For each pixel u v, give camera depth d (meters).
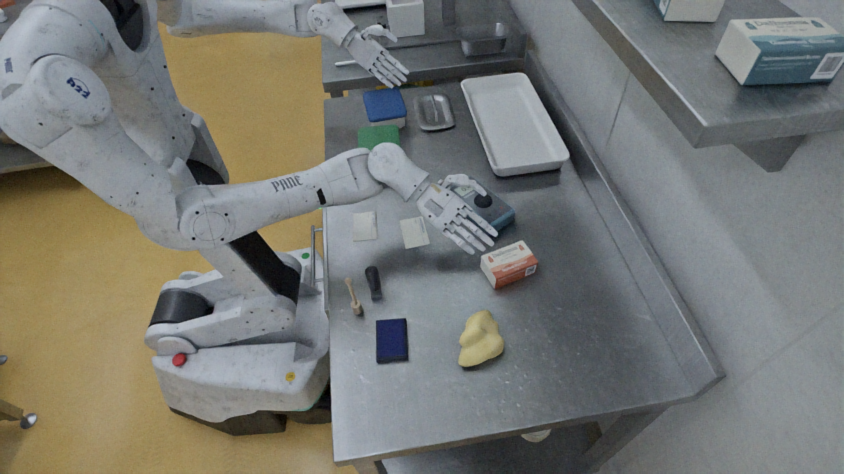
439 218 0.917
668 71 0.472
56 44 0.563
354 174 0.889
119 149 0.628
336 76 1.410
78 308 1.954
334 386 0.809
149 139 0.840
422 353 0.843
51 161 0.601
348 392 0.802
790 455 0.665
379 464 0.913
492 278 0.910
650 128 0.908
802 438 0.639
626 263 0.951
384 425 0.764
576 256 0.967
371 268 0.876
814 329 0.597
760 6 0.560
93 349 1.827
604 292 0.909
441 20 1.591
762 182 0.650
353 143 1.233
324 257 1.049
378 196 1.102
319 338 1.466
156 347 1.398
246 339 1.497
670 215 0.886
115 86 0.739
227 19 1.135
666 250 0.916
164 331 1.338
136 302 1.963
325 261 1.042
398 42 1.504
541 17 1.378
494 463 1.305
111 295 1.991
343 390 0.804
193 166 1.016
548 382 0.799
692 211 0.817
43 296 2.001
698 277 0.827
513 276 0.914
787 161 0.602
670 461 1.013
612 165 1.086
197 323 1.328
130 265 2.093
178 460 1.547
